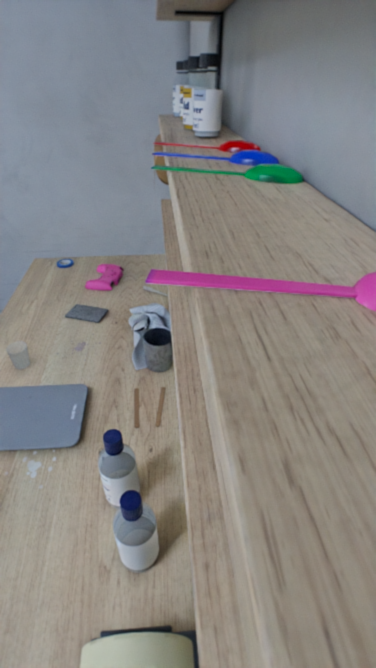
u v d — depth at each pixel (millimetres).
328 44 236
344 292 135
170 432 724
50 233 1384
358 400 93
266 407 91
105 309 1076
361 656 51
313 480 75
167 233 676
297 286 138
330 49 233
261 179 278
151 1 994
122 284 1217
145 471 652
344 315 126
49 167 1242
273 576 60
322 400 93
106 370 871
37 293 1166
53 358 905
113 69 1088
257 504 70
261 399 93
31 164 1231
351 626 54
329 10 230
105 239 1417
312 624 54
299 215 213
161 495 615
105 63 1076
